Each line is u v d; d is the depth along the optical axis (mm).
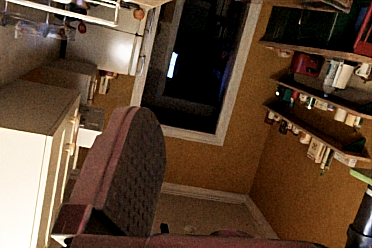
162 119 6280
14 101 1453
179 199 4278
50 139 1172
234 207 4423
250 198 4550
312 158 3151
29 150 1171
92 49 3039
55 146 1352
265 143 4441
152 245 66
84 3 2143
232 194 4584
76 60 3046
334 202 2978
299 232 3386
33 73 2204
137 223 132
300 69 3279
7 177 1187
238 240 63
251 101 4278
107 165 121
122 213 123
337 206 2933
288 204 3665
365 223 455
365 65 2506
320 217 3121
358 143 2748
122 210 123
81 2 2130
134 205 130
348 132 2969
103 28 3004
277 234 3767
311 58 3091
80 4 2131
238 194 4599
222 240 63
